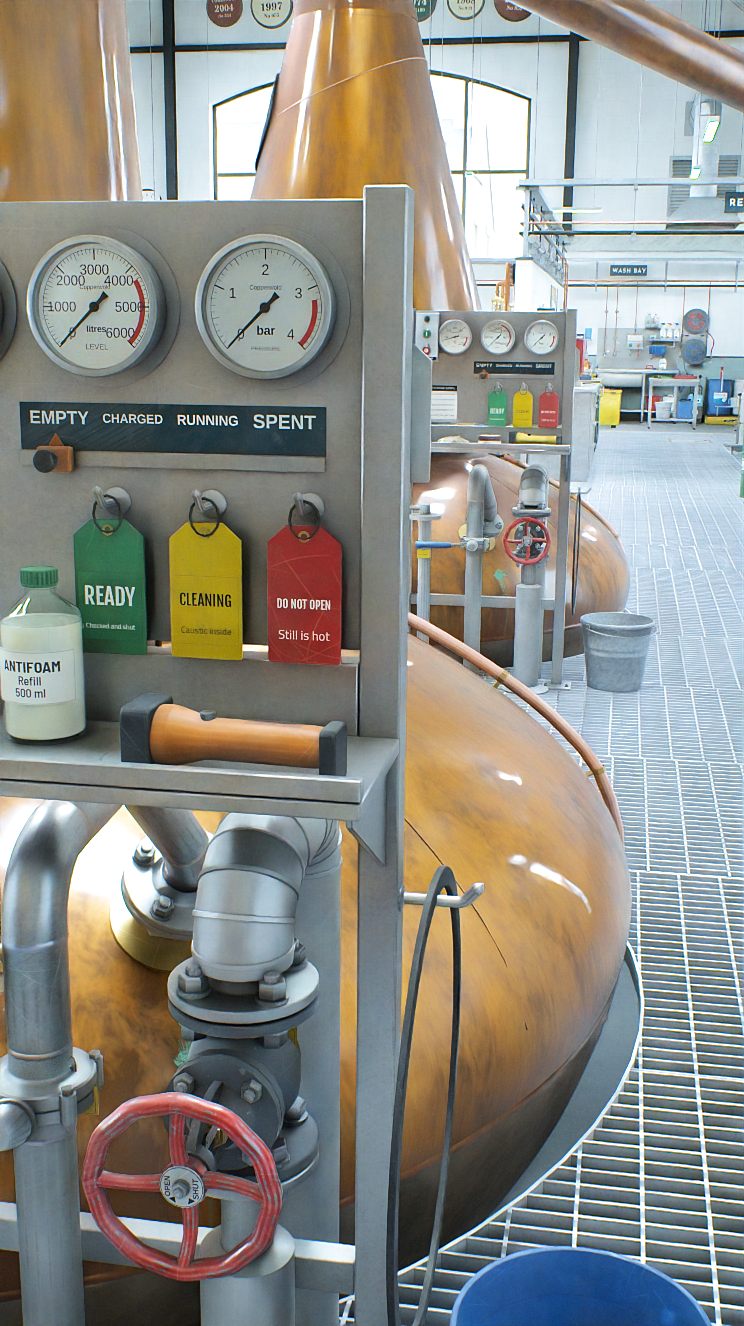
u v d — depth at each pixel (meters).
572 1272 1.606
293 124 6.046
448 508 5.842
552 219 16.305
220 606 1.302
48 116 2.395
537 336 5.071
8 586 1.365
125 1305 1.807
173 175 25.137
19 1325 1.762
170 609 1.341
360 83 5.959
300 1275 1.472
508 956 2.166
